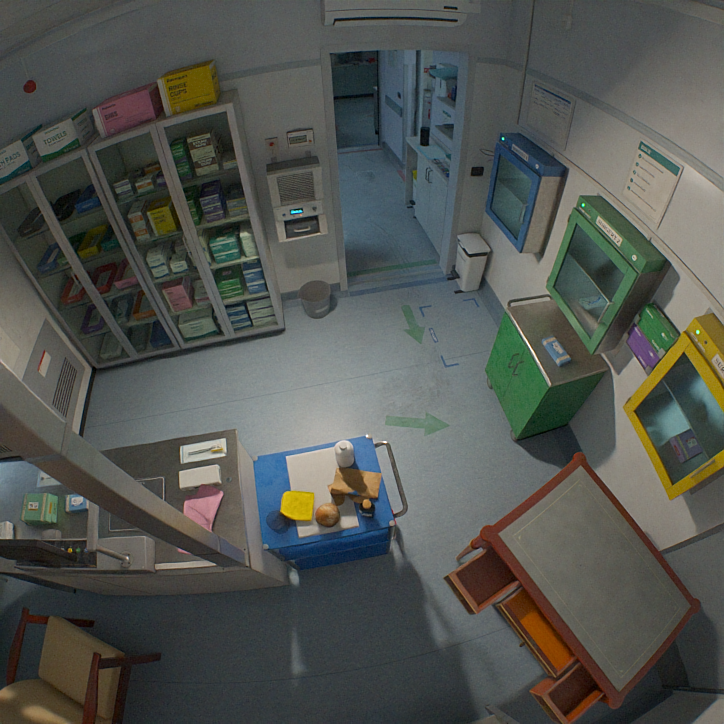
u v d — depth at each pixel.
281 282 3.319
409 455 2.562
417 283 3.599
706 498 1.286
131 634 1.745
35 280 2.107
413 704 1.562
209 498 1.494
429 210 3.703
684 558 1.400
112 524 1.390
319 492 1.573
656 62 1.024
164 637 1.766
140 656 1.489
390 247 3.957
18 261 1.992
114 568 1.199
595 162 1.685
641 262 1.410
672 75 0.981
